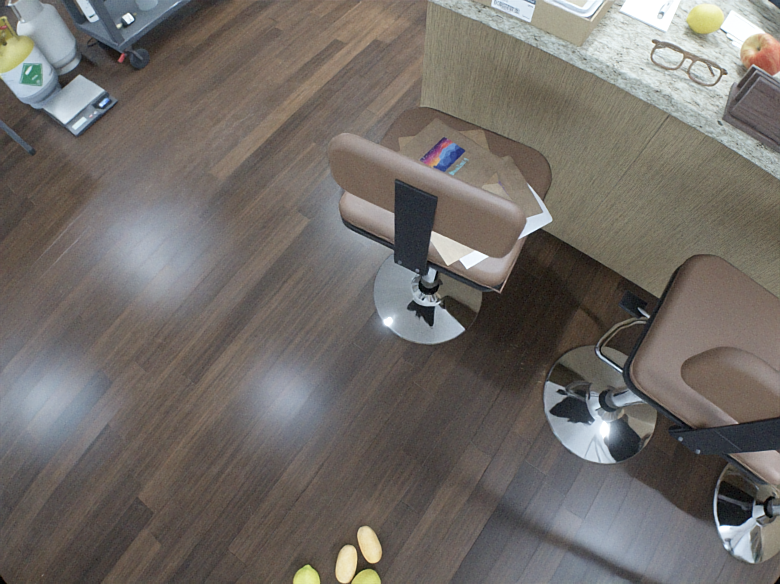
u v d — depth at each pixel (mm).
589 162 1178
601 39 653
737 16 693
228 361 1378
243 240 1550
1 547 1124
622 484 1218
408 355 1380
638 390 742
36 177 1690
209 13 2080
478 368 1362
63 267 1518
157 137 1751
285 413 1313
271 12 2064
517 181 862
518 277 1482
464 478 1236
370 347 1391
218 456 1264
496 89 1174
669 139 962
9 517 1169
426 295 1397
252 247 1538
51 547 1143
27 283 1494
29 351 1390
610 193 1219
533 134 1225
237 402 1327
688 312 748
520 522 1186
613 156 1109
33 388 1339
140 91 1865
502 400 1322
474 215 612
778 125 538
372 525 1189
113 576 1121
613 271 1488
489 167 873
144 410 1316
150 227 1577
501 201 583
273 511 1204
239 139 1734
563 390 1309
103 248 1546
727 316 743
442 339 1384
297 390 1340
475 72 1169
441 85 1289
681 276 787
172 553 1154
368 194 714
